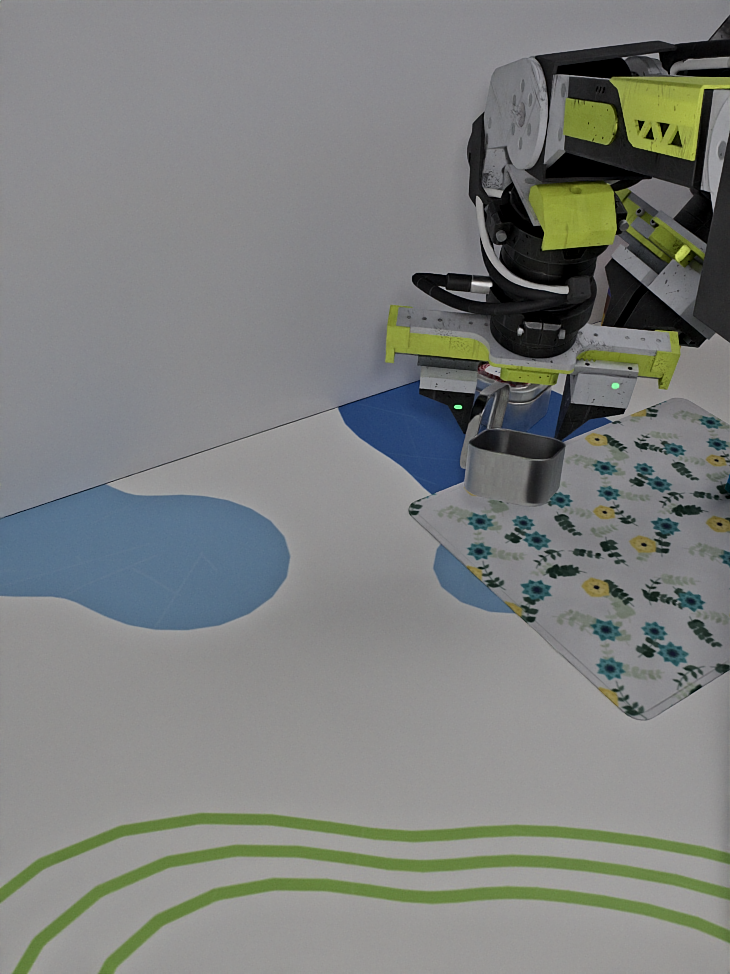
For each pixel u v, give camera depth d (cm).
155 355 81.4
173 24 67.2
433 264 94.1
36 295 72.4
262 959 52.2
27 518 81.5
